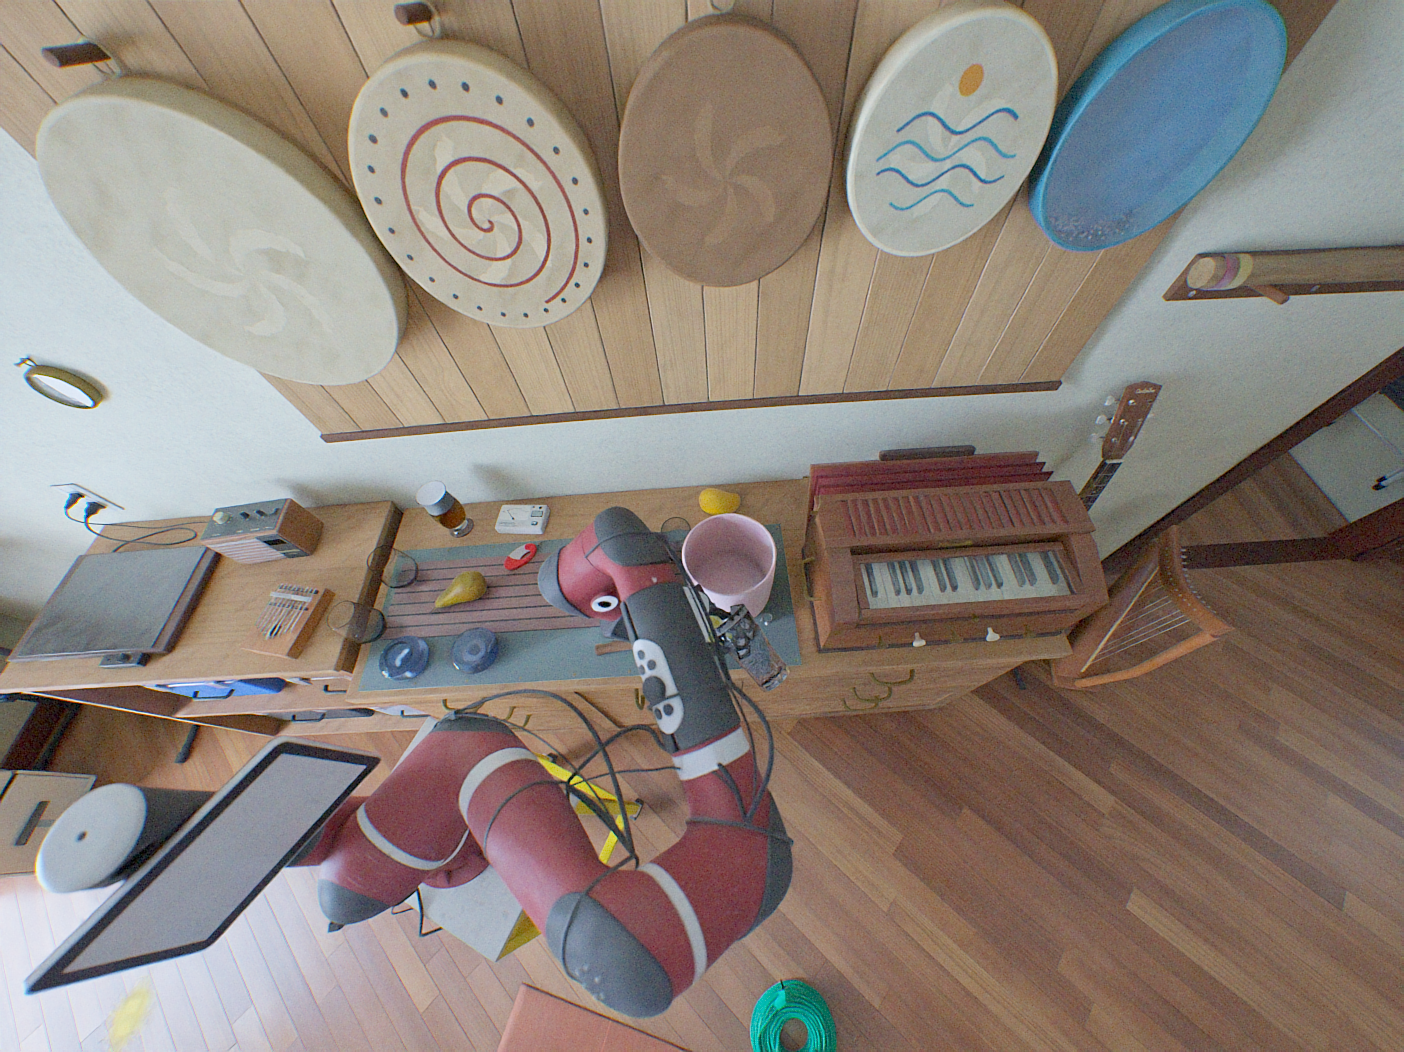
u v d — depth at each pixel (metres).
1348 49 0.557
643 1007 0.352
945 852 1.510
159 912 0.427
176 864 0.419
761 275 0.716
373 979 1.408
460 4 0.487
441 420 1.007
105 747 1.791
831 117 0.592
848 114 0.589
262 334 0.735
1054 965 1.354
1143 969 1.337
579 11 0.498
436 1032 1.341
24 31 0.477
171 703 1.385
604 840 1.573
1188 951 1.351
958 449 1.010
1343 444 2.043
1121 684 1.743
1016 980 1.342
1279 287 0.821
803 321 0.851
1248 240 0.763
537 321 0.758
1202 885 1.427
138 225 0.588
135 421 0.971
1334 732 1.622
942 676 1.246
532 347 0.866
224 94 0.534
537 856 0.437
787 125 0.554
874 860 1.510
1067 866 1.473
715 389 0.980
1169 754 1.617
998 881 1.464
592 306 0.806
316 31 0.496
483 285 0.701
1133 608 1.527
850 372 0.957
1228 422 1.161
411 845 0.568
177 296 0.671
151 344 0.822
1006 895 1.445
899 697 1.491
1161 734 1.650
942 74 0.520
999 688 1.759
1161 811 1.533
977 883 1.464
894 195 0.628
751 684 1.196
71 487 1.129
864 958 1.386
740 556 1.135
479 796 0.525
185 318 0.701
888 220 0.657
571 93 0.558
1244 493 2.142
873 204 0.637
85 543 1.351
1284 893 1.405
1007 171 0.607
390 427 1.014
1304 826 1.488
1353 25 0.538
